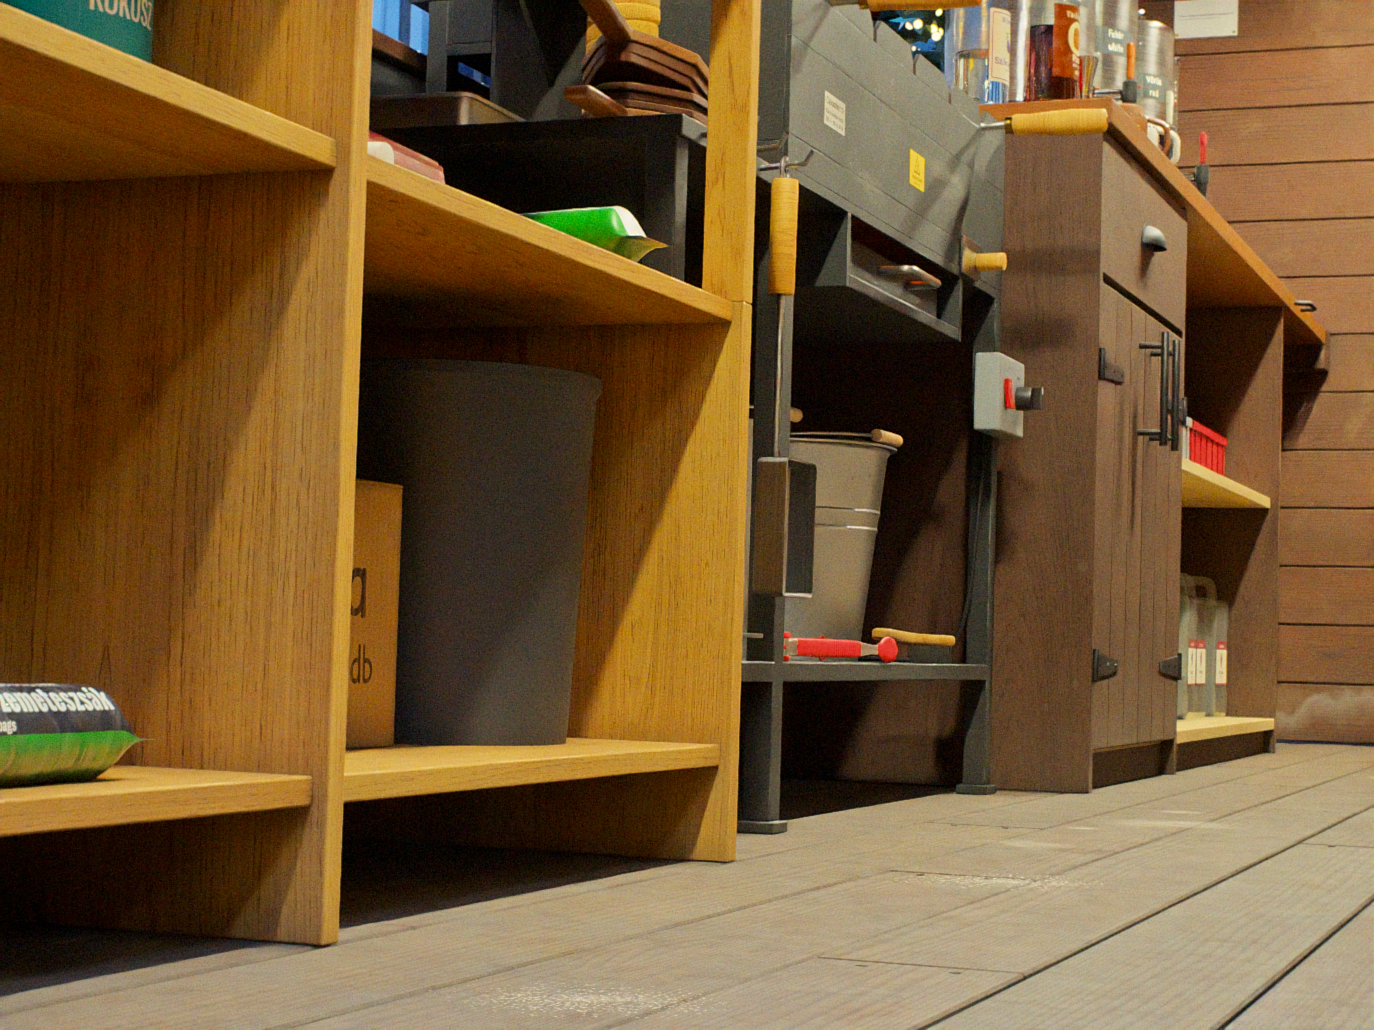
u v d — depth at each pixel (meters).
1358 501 5.712
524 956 1.449
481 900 1.749
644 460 2.156
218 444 1.504
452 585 1.935
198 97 1.343
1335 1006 1.344
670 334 2.154
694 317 2.107
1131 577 3.611
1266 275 4.785
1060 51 3.444
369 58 1.501
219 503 1.501
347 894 1.769
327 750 1.465
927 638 3.024
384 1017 1.203
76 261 1.549
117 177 1.534
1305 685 5.730
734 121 2.144
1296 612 5.747
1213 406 5.124
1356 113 5.765
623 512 2.160
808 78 2.541
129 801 1.288
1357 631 5.695
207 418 1.508
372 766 1.590
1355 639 5.696
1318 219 5.787
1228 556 5.094
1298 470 5.765
